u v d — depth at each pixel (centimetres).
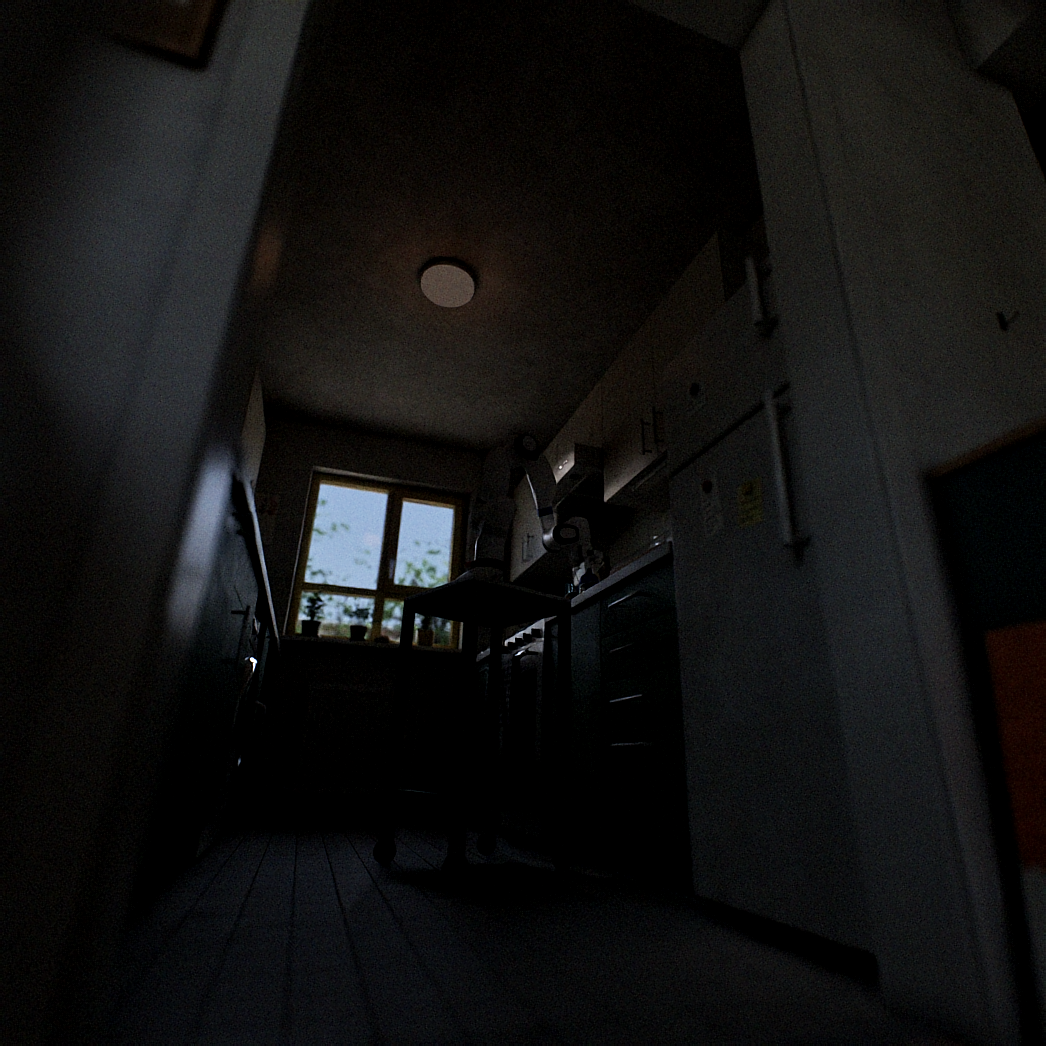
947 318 123.8
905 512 97.9
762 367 142.1
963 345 122.4
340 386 385.8
